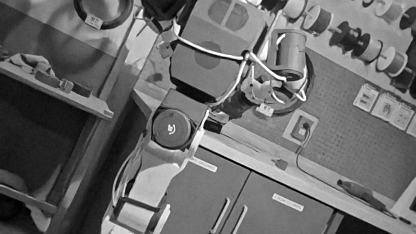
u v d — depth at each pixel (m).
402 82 3.305
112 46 3.025
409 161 3.509
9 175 2.854
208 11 1.783
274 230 2.611
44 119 3.011
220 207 2.538
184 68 1.822
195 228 2.530
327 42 3.270
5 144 2.991
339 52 3.295
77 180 2.599
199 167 2.487
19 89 2.959
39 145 3.028
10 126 2.981
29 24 2.916
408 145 3.464
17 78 2.468
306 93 3.197
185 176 2.481
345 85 3.313
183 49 1.810
